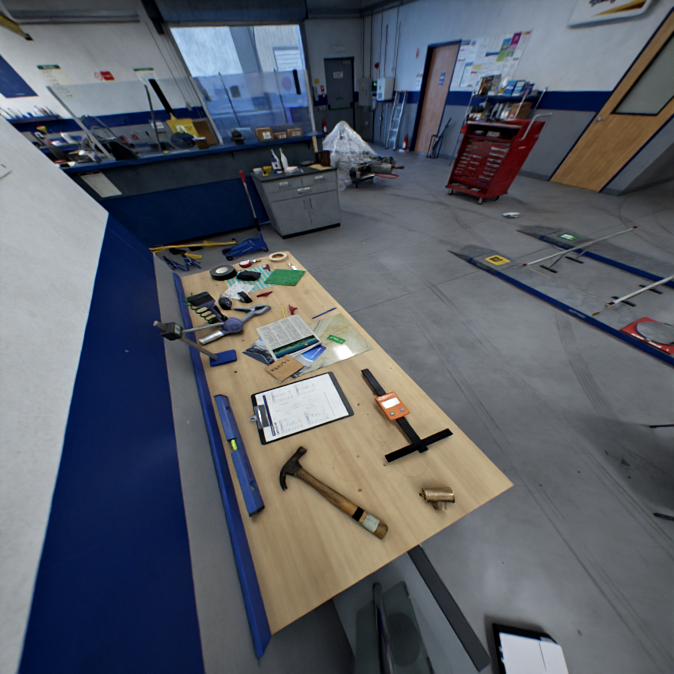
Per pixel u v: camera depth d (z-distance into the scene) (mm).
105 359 503
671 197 3618
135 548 344
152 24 4626
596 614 954
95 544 306
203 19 4666
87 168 2244
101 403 433
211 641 363
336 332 979
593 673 863
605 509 1173
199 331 1029
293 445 689
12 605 223
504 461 1336
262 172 2724
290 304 1121
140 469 425
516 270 2447
